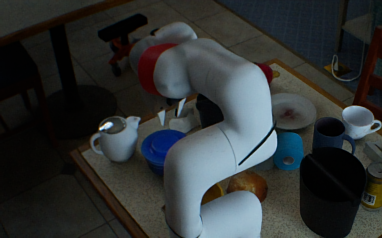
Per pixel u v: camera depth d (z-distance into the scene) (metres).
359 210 1.317
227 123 0.771
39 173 2.330
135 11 3.453
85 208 2.207
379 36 1.738
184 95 0.826
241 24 3.393
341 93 2.923
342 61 3.157
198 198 0.770
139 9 3.475
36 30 1.863
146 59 0.814
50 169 2.354
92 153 1.391
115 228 2.146
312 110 1.560
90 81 2.857
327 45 3.276
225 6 3.554
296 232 1.254
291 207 1.309
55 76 2.875
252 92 0.736
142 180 1.335
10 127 2.542
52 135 2.393
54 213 2.171
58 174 2.336
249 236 0.963
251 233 0.960
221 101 0.746
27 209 2.172
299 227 1.265
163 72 0.795
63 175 2.334
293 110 1.571
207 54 0.782
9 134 2.228
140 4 3.528
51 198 2.230
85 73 2.909
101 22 3.330
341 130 1.414
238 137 0.763
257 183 1.284
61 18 1.909
